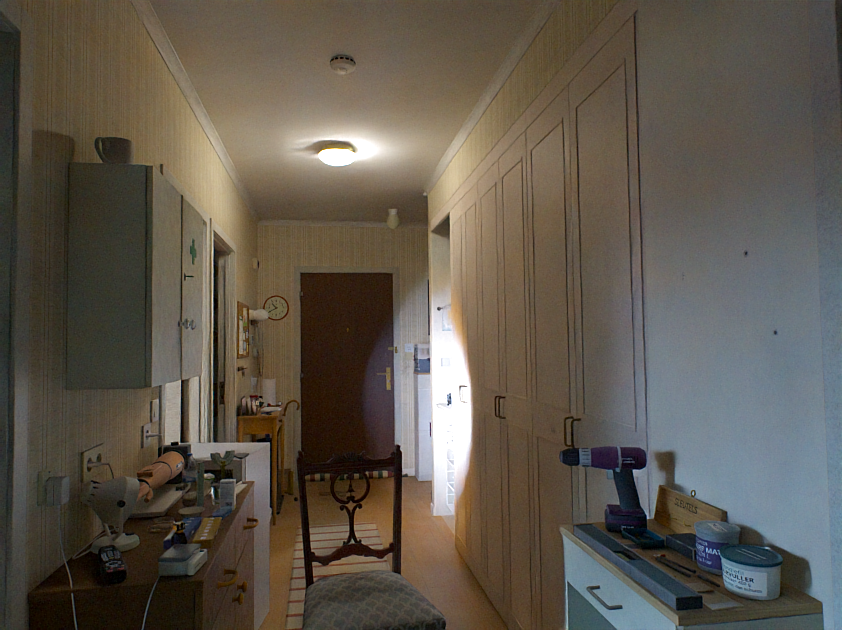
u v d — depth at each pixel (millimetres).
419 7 2221
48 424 1450
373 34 2410
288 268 5985
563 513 2125
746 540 1198
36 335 1392
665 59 1471
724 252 1258
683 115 1398
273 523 4464
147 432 2238
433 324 4724
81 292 1562
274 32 2384
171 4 2179
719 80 1270
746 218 1192
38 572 1395
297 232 6016
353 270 6077
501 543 2881
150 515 1908
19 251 1294
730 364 1242
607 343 1785
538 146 2349
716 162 1282
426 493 5351
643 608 1086
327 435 5971
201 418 3309
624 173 1677
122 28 2002
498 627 2819
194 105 3036
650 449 1558
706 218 1317
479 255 3257
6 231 1279
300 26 2342
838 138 963
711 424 1304
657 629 1040
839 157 961
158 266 1649
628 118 1653
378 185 4709
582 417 1962
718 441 1281
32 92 1381
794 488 1074
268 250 5961
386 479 5925
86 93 1695
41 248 1420
